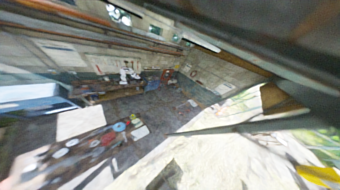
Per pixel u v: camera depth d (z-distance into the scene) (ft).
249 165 7.485
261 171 7.384
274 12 1.033
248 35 1.303
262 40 1.219
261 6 0.993
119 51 5.873
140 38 5.385
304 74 1.070
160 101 10.660
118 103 8.431
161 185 4.834
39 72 4.657
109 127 4.233
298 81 3.073
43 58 4.249
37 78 4.849
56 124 5.564
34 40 3.620
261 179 6.837
